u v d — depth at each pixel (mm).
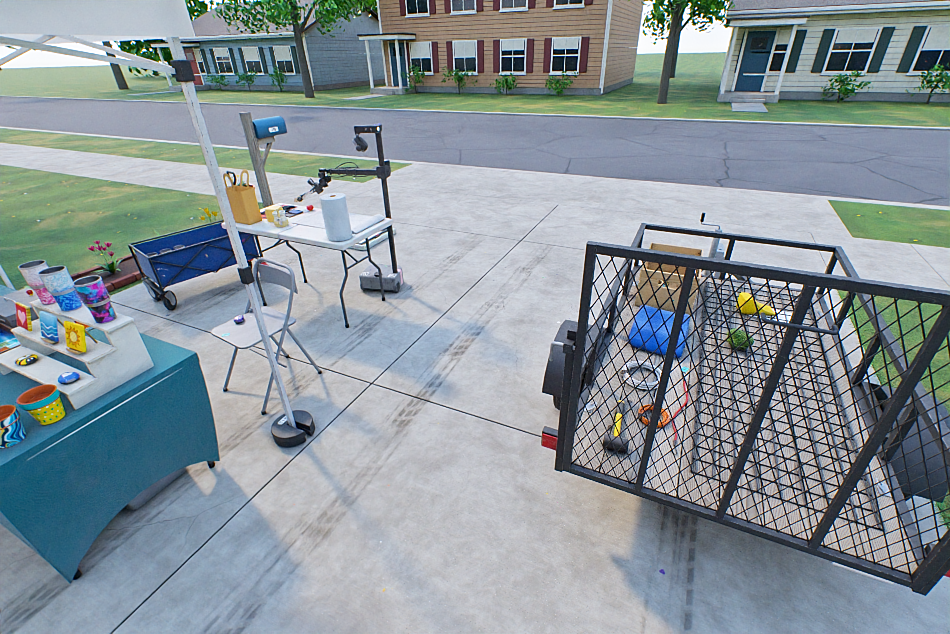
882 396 2240
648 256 1270
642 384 2189
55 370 1771
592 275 1370
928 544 1472
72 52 1368
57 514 1679
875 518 1572
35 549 1737
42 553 1674
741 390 2184
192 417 2101
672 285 3144
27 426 1616
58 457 1611
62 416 1650
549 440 1930
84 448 1685
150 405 1877
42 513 1624
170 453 2080
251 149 5555
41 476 1578
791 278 1142
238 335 2653
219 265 4001
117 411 1758
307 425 2530
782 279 1151
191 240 4175
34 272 1832
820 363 2358
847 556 1467
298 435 2472
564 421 1733
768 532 1545
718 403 2108
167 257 3669
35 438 1564
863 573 1597
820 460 1808
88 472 1734
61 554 1755
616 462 1818
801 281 1135
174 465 2142
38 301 1935
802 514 1602
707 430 1961
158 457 2027
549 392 2413
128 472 1910
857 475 1309
